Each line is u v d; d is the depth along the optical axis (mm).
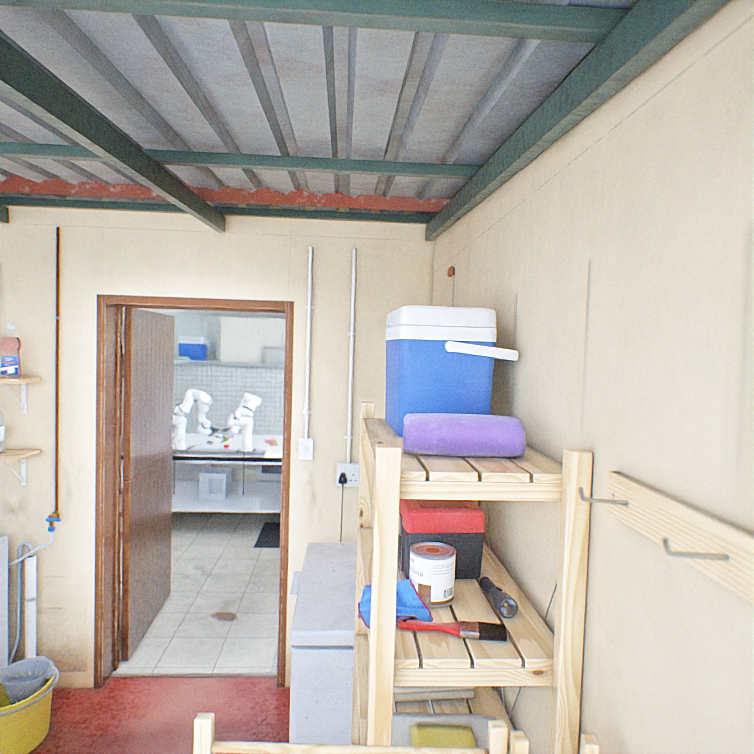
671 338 809
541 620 1249
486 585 1363
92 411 2941
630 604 901
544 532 1284
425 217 2891
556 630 1076
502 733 902
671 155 822
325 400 3007
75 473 2951
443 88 1303
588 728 1037
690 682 744
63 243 2891
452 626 1179
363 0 900
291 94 1370
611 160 1009
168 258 2925
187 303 2937
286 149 1944
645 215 889
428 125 1559
